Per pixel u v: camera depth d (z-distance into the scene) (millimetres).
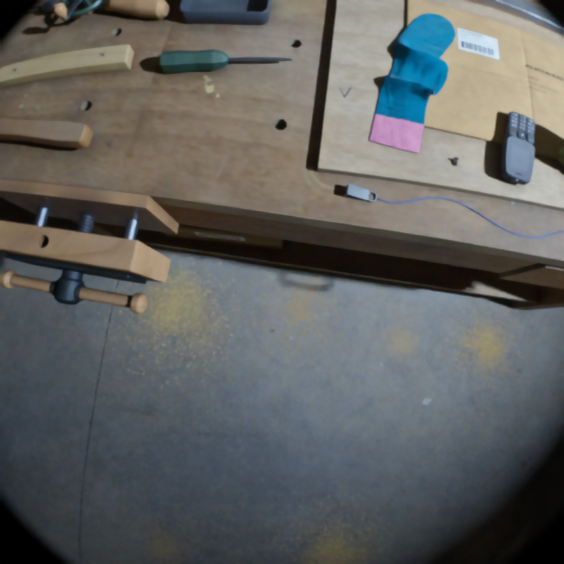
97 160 461
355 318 1218
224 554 1067
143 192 453
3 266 1240
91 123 472
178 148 465
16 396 1152
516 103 467
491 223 450
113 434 1137
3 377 1163
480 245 446
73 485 1099
